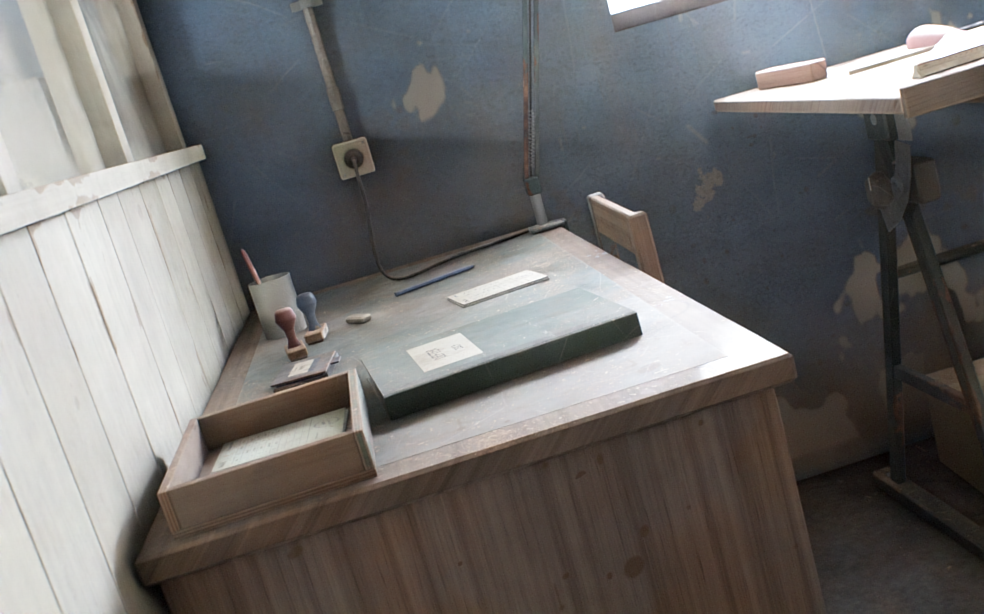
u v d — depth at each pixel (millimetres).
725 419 1109
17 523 799
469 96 2302
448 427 1154
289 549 1065
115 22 2125
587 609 1125
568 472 1094
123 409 1160
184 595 1058
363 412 1170
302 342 1715
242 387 1604
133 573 1028
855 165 2460
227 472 1041
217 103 2229
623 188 2389
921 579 2041
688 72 2363
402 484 1049
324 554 1071
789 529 1143
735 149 2411
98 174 1295
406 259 2346
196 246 1907
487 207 2351
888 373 2228
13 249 971
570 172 2365
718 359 1128
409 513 1077
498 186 2347
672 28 2341
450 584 1097
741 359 1108
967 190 2512
